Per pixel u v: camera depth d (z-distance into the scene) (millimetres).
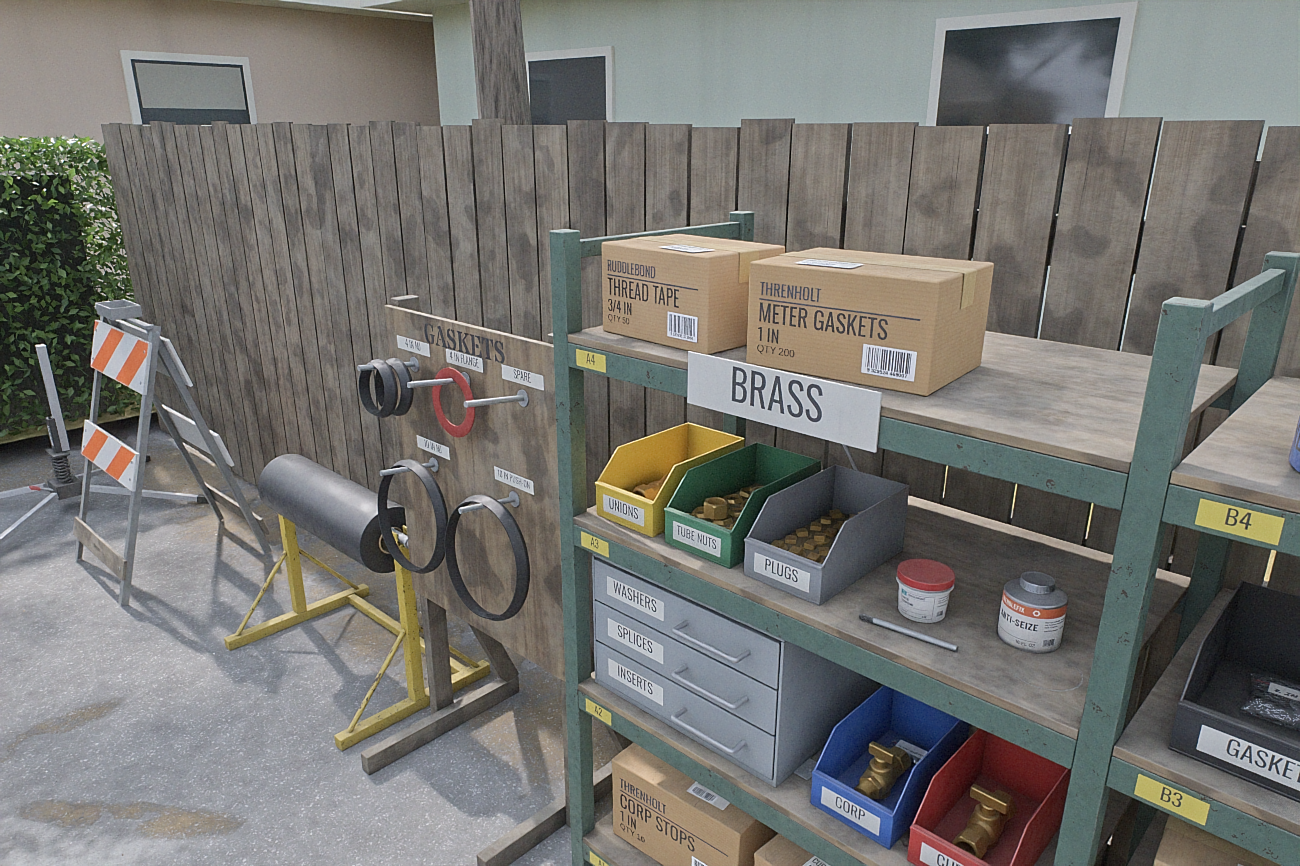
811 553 1465
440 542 2290
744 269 1459
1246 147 1384
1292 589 1487
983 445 1106
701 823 1785
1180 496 966
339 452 3807
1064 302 1623
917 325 1208
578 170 2399
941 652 1276
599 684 1843
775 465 1734
